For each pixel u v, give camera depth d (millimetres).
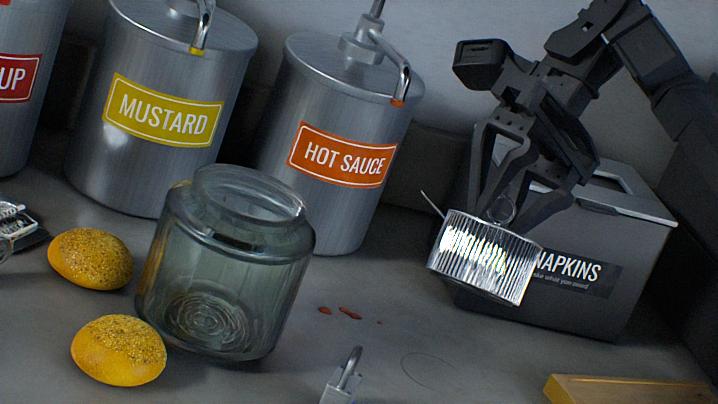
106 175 1279
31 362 1020
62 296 1121
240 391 1083
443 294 1380
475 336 1318
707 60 1568
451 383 1216
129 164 1270
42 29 1211
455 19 1481
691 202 1508
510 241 1011
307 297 1271
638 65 1014
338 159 1308
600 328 1391
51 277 1143
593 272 1357
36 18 1198
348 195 1332
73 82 1405
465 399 1198
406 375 1200
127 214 1298
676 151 1562
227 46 1246
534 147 1030
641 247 1354
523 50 1515
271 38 1449
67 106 1416
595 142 1590
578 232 1333
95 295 1141
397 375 1195
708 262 1452
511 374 1272
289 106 1310
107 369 1015
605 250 1348
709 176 976
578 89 1072
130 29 1227
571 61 1077
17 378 995
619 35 1064
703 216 1480
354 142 1303
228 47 1246
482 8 1482
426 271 1417
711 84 1524
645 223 1341
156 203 1293
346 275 1342
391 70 1333
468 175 1397
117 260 1147
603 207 1314
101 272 1135
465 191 1394
